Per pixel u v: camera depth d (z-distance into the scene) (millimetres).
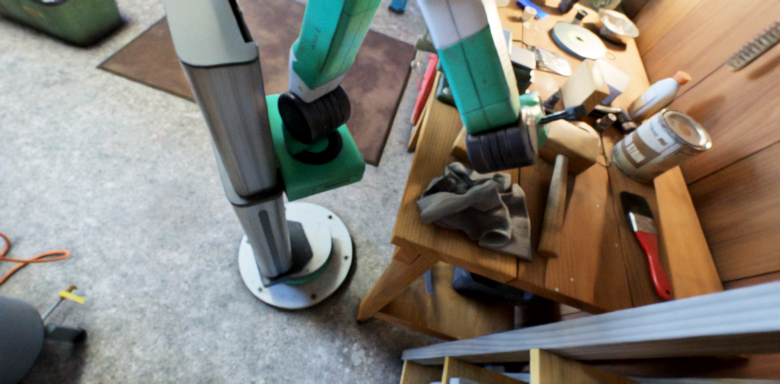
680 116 629
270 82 1833
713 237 627
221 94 404
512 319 1111
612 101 830
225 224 1350
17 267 1096
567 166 602
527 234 531
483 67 316
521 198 548
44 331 907
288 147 671
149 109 1559
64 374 990
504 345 588
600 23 996
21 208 1204
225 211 1380
